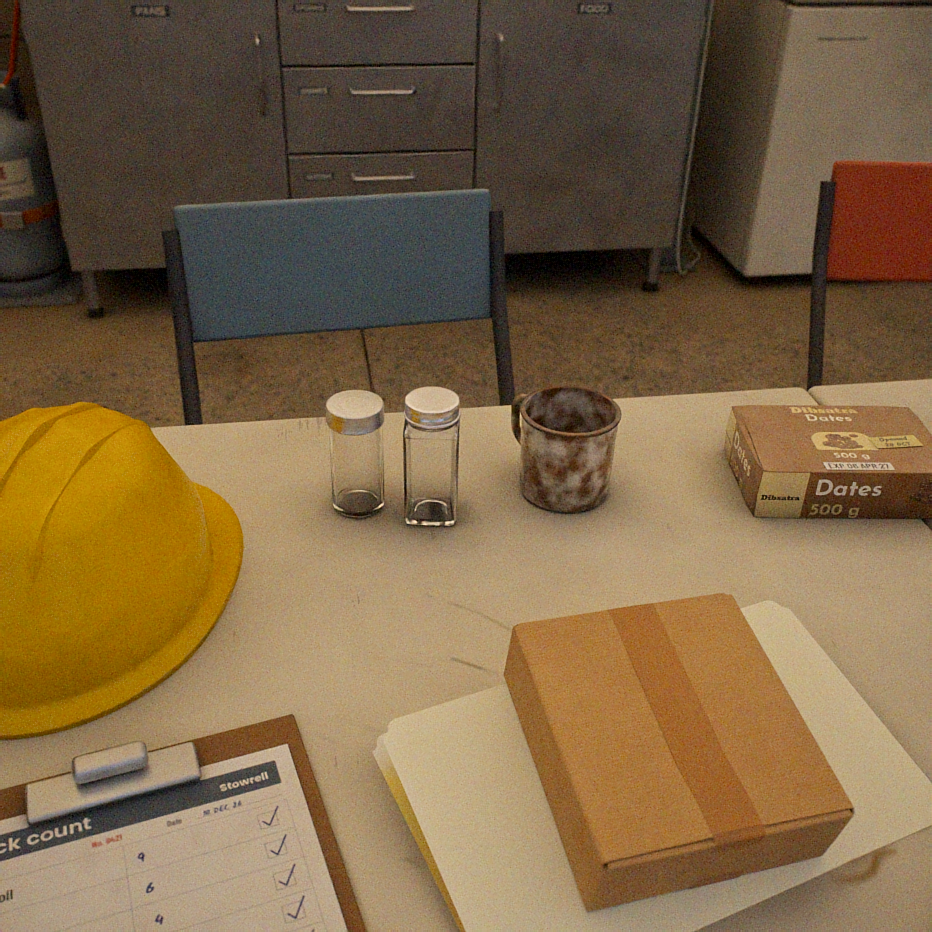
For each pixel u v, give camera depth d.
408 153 2.778
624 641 0.633
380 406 0.834
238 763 0.646
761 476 0.866
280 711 0.691
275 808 0.618
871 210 1.504
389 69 2.652
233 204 1.280
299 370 2.680
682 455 0.970
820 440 0.906
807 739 0.597
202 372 2.660
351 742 0.670
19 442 0.683
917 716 0.700
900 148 3.007
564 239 2.981
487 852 0.584
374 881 0.585
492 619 0.772
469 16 2.614
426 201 1.330
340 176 2.780
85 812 0.613
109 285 3.106
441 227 1.345
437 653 0.741
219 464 0.940
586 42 2.695
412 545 0.846
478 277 1.377
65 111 2.583
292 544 0.843
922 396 1.076
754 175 3.040
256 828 0.606
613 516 0.886
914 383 1.100
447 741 0.633
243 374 2.655
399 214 1.327
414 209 1.330
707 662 0.629
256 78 2.613
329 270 1.329
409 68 2.659
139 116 2.617
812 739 0.598
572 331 2.909
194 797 0.624
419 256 1.350
